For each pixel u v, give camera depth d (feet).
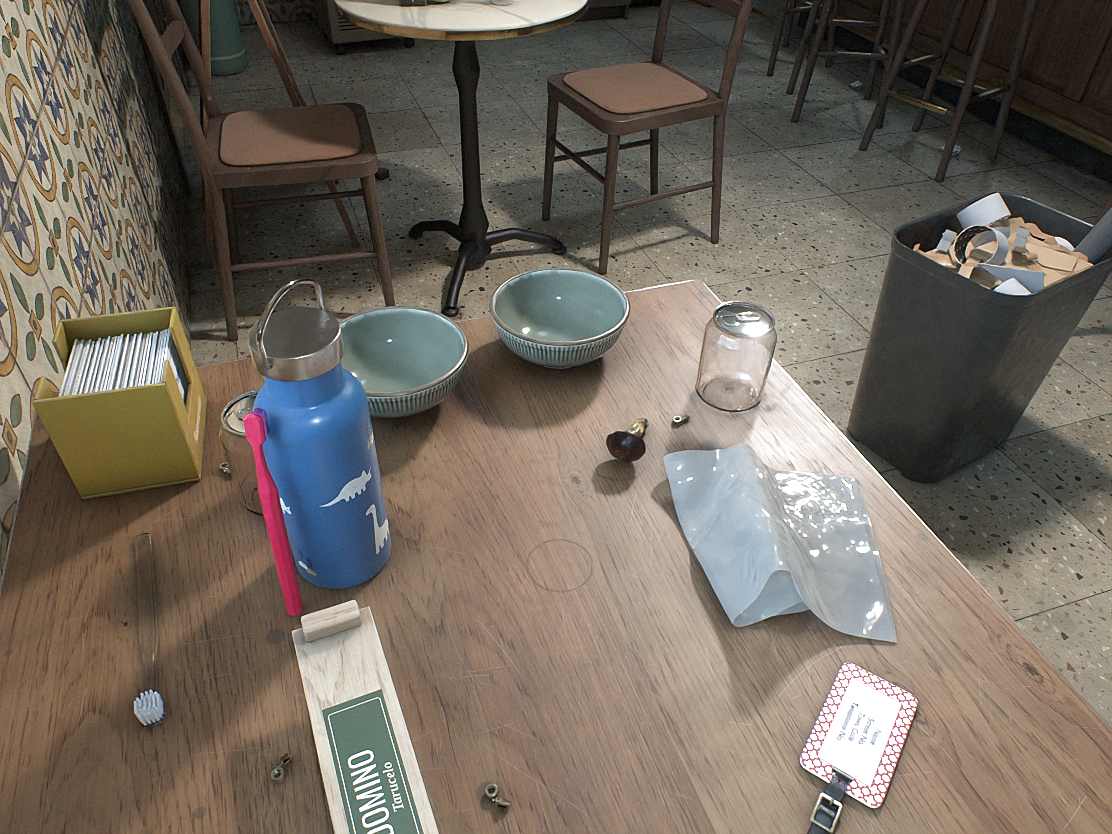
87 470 2.145
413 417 2.485
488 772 1.656
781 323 7.250
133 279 5.067
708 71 12.368
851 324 7.255
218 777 1.641
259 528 2.138
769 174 9.616
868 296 7.612
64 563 2.042
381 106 11.056
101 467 2.151
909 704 1.776
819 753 1.685
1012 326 4.765
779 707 1.776
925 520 5.489
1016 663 1.871
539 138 10.322
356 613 1.715
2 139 3.164
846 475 2.325
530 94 11.505
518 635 1.903
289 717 1.740
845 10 12.956
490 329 2.847
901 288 5.159
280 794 1.617
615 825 1.582
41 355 3.068
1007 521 5.495
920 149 10.236
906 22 11.876
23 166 3.352
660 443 2.414
